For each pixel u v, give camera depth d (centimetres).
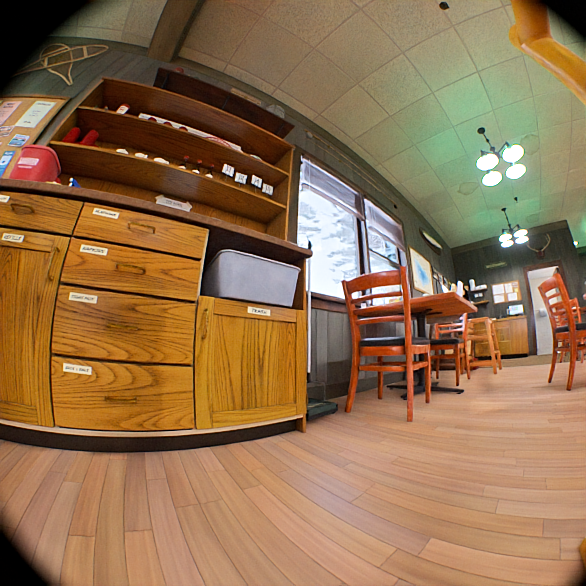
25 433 24.8
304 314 102.5
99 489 27.5
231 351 78.1
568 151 136.8
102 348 47.9
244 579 17.8
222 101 121.1
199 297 72.1
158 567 14.8
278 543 28.2
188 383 65.1
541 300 511.0
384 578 18.1
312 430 99.1
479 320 264.3
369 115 196.9
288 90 165.6
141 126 74.3
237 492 45.1
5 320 24.3
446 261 476.1
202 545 23.8
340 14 77.8
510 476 36.5
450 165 256.6
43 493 14.2
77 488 23.3
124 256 55.1
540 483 27.5
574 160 143.5
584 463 23.2
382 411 127.6
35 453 23.6
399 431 91.1
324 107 189.7
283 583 18.1
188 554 20.4
